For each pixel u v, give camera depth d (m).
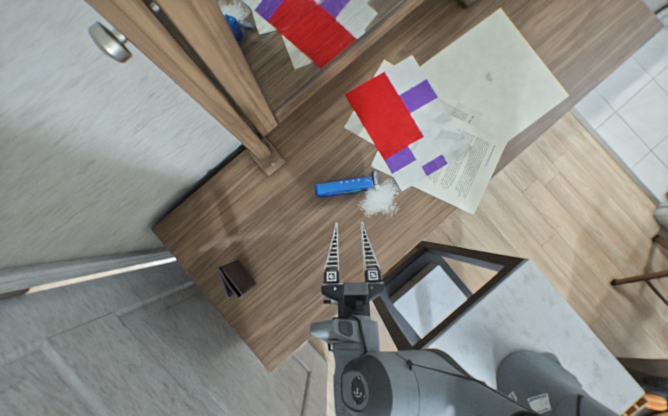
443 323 0.685
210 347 0.856
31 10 0.236
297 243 0.680
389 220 0.682
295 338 0.670
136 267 1.532
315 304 0.673
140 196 0.575
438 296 1.207
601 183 1.549
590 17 0.703
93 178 0.442
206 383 0.738
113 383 0.550
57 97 0.306
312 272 0.677
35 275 0.513
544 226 1.540
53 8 0.244
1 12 0.224
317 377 1.272
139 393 0.576
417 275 1.290
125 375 0.581
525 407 0.300
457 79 0.696
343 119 0.693
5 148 0.311
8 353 0.456
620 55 0.699
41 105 0.301
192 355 0.773
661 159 1.554
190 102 0.456
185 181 0.655
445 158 0.685
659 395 1.361
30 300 0.543
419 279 1.232
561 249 1.534
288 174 0.687
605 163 1.554
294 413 0.948
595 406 0.468
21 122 0.301
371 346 0.450
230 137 0.637
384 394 0.340
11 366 0.455
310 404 1.056
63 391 0.485
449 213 0.682
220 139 0.614
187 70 0.298
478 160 0.686
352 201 0.684
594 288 1.525
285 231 0.681
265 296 0.674
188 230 0.681
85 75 0.308
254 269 0.677
